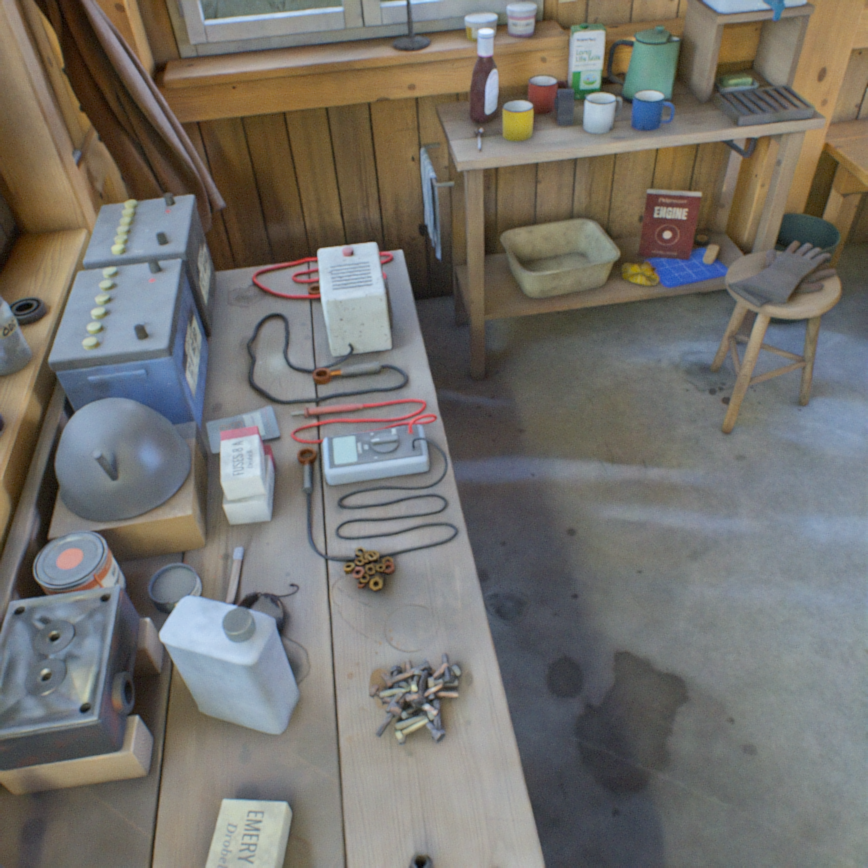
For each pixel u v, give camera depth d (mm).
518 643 1951
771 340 2761
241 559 1100
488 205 2825
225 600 1055
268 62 2277
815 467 2321
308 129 2544
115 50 1799
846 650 1892
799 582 2037
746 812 1639
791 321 2813
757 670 1867
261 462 1140
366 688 953
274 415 1319
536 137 2192
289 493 1190
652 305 2948
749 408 2517
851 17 2358
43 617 889
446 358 2782
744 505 2231
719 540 2147
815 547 2114
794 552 2106
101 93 1889
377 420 1292
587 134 2189
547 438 2466
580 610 2010
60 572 987
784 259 2205
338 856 818
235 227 2737
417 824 836
